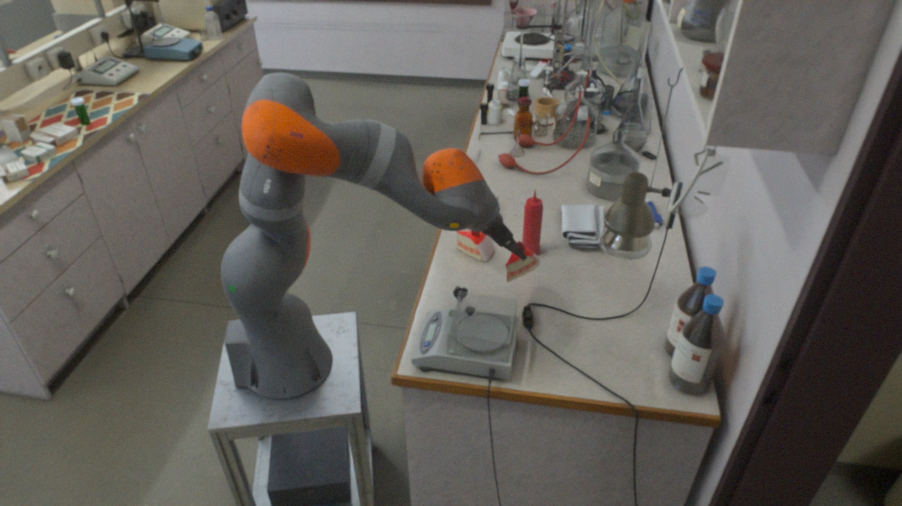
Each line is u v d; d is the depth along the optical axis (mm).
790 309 1117
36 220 2290
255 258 1425
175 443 2293
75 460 2240
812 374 1102
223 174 3605
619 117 2552
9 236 2177
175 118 3088
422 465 1682
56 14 3495
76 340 2553
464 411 1518
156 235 3027
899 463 2065
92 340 2727
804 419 1169
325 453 1954
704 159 1054
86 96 2827
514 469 1618
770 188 1275
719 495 1368
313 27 4849
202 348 2678
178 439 2307
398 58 4871
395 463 2212
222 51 3461
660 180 2151
